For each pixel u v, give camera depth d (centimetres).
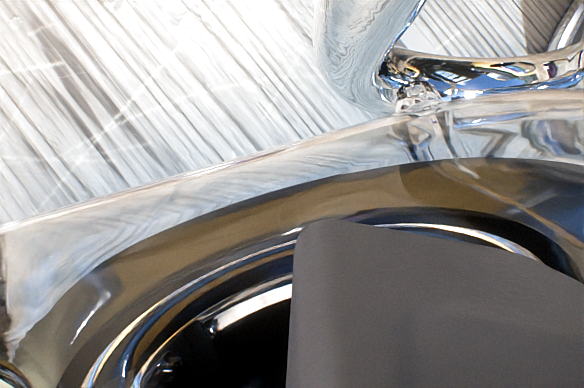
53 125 23.7
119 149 23.7
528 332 5.8
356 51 15.4
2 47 23.9
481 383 5.4
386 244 6.6
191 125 23.8
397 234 6.8
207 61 24.0
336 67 16.4
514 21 24.3
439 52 24.2
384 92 18.3
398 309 5.8
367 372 5.1
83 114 23.8
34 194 23.5
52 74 23.9
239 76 24.0
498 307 6.0
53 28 24.0
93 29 24.0
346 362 5.1
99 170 23.6
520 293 6.3
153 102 23.9
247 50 24.1
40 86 23.8
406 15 14.0
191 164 23.7
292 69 24.0
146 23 24.1
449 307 5.9
